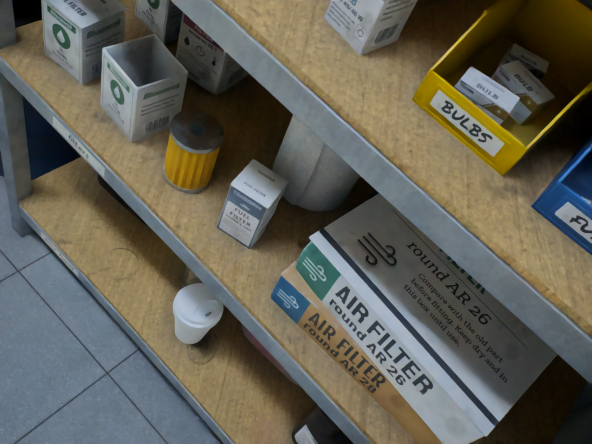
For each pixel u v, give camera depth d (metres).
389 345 0.697
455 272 0.757
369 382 0.767
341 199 0.931
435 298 0.725
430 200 0.493
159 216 0.849
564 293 0.463
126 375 1.248
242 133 0.979
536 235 0.490
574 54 0.596
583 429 0.943
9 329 1.234
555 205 0.490
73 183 1.302
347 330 0.747
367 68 0.548
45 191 1.272
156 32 1.039
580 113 0.605
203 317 1.078
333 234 0.734
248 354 1.199
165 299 1.213
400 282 0.723
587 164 0.555
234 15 0.543
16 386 1.178
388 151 0.499
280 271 0.852
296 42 0.539
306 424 1.058
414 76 0.562
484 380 0.681
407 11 0.551
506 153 0.504
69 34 0.875
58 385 1.201
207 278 0.841
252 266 0.843
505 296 0.492
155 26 1.032
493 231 0.479
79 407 1.190
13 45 0.941
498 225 0.484
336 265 0.709
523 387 0.691
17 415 1.151
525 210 0.503
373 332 0.708
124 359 1.267
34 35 0.965
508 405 0.672
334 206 0.937
